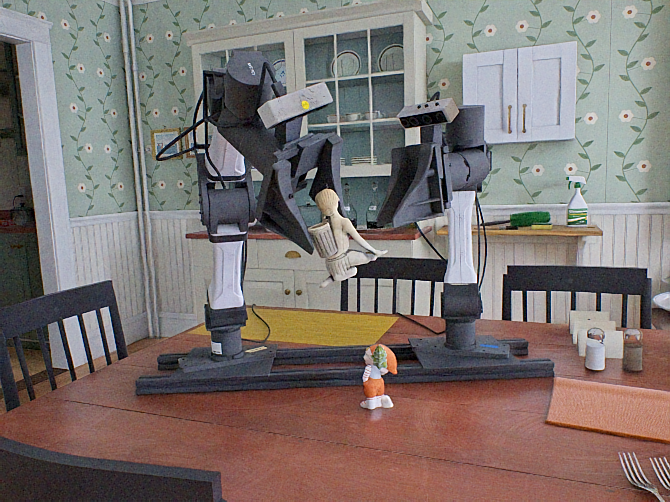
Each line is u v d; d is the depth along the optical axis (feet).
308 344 4.332
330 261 2.166
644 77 8.815
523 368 3.441
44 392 9.915
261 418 3.011
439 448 2.606
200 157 2.976
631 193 9.124
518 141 9.058
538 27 9.284
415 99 9.164
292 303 10.042
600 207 9.261
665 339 4.116
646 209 9.041
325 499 2.226
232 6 11.363
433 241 10.482
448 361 3.478
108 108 12.084
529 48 8.792
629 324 9.412
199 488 1.628
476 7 9.604
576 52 8.552
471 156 2.561
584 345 3.824
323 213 2.084
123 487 1.699
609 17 8.876
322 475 2.408
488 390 3.279
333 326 4.823
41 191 10.662
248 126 2.134
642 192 9.061
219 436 2.816
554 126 8.821
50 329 11.126
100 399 3.369
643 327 4.759
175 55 12.051
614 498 2.159
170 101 12.274
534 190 9.684
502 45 9.536
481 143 2.592
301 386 3.429
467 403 3.104
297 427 2.884
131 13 12.073
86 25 11.464
